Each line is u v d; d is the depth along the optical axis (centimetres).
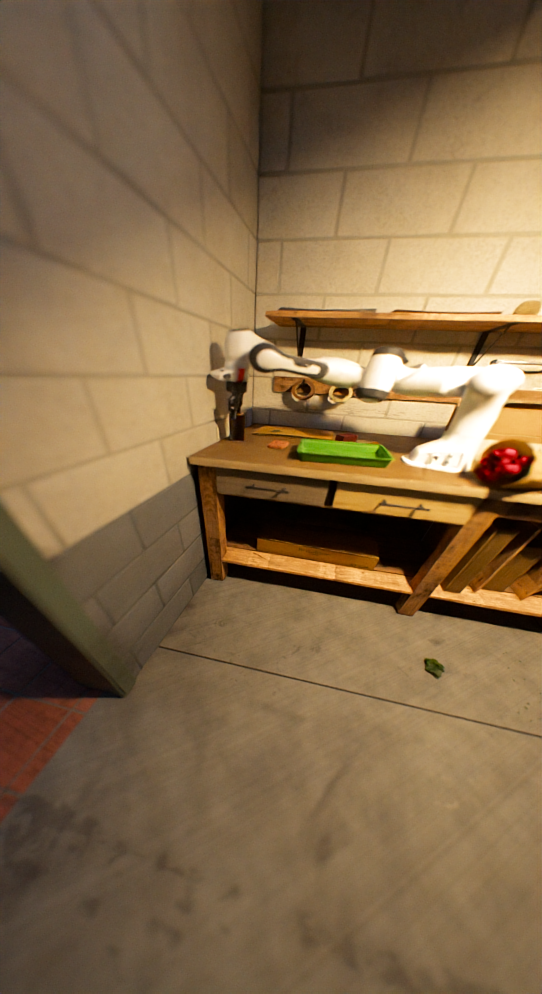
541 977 51.3
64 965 50.2
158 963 50.8
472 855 64.2
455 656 110.5
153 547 87.8
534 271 97.5
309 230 102.9
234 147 79.1
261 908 56.5
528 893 59.8
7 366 39.2
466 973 51.3
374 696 95.1
